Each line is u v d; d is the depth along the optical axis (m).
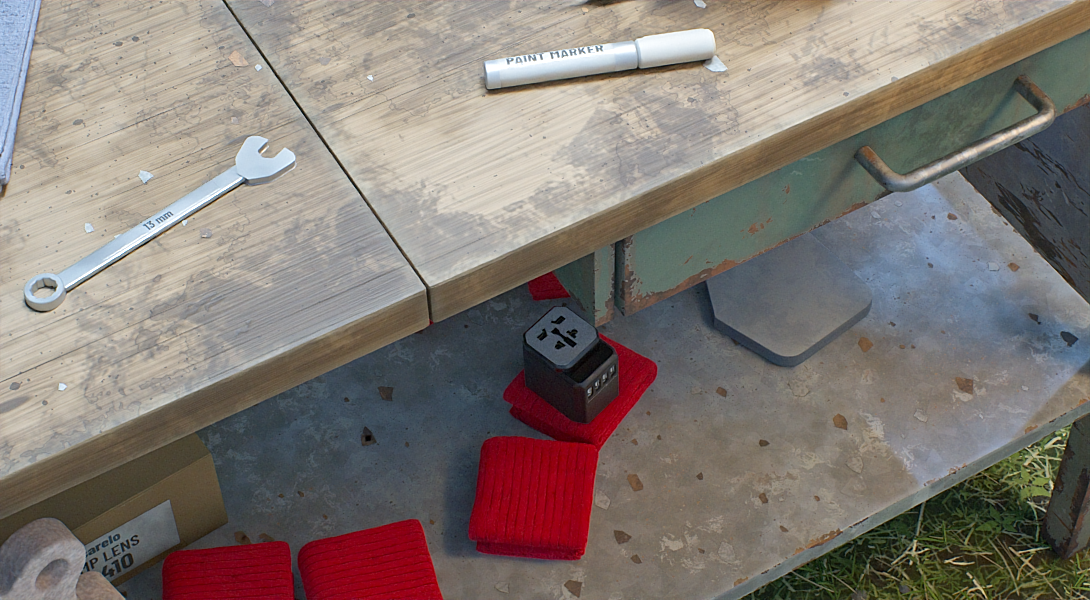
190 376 1.080
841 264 1.846
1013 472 2.057
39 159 1.187
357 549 1.638
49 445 1.053
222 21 1.262
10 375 1.083
